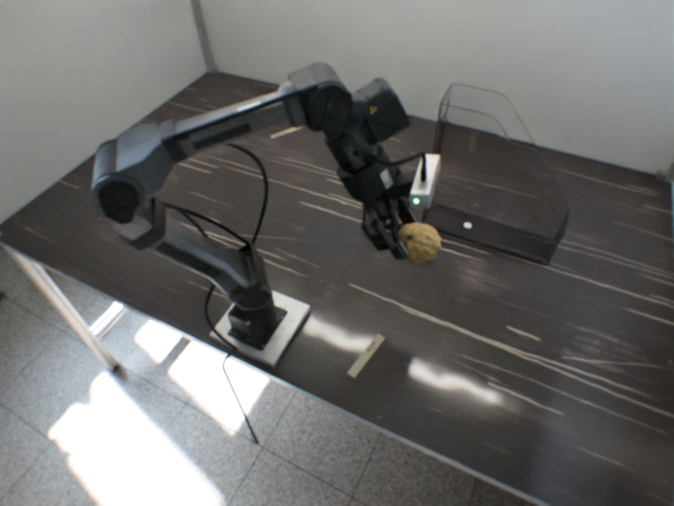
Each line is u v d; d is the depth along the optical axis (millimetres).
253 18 1358
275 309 830
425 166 580
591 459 678
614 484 652
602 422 715
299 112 525
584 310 860
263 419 1450
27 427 1448
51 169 1157
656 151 1087
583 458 679
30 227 1066
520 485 658
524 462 679
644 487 647
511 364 790
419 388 766
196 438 1414
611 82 1030
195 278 944
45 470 1356
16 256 1100
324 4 1224
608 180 1117
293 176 1162
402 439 718
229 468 1351
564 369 780
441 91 1244
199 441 1407
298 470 1342
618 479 657
